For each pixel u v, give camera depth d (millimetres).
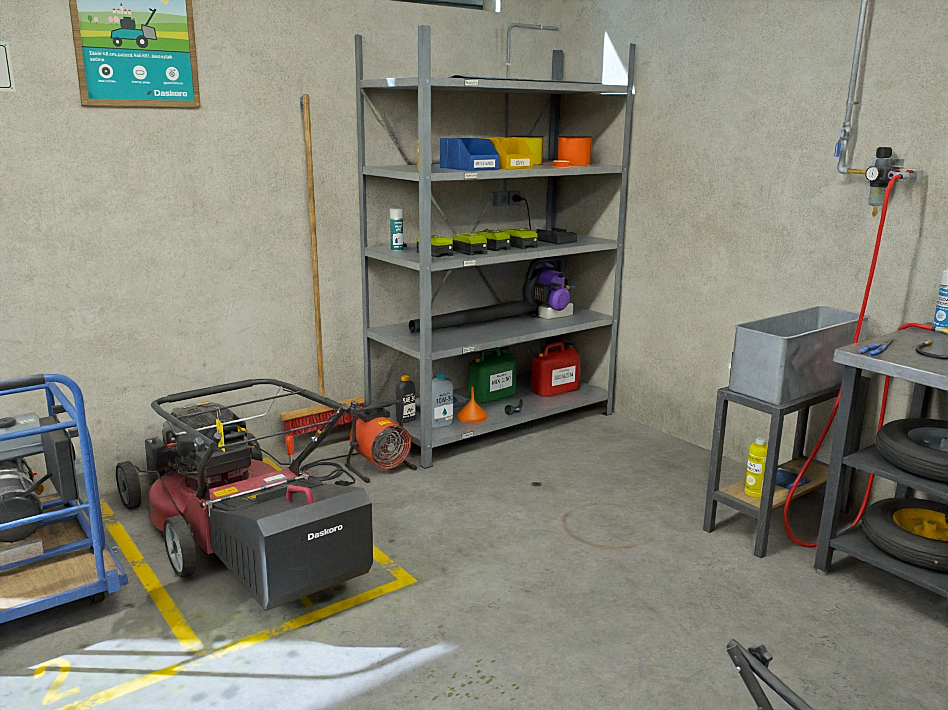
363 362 3819
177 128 3065
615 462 3601
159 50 2955
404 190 3729
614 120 3875
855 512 3168
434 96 3706
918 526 2671
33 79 2748
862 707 2118
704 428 3745
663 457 3659
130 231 3052
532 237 3678
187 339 3283
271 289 3451
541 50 4010
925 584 2441
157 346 3217
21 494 2435
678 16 3489
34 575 2433
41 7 2712
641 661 2287
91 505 2300
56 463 2376
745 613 2514
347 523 2396
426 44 3022
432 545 2890
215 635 2380
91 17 2800
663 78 3605
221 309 3339
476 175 3306
